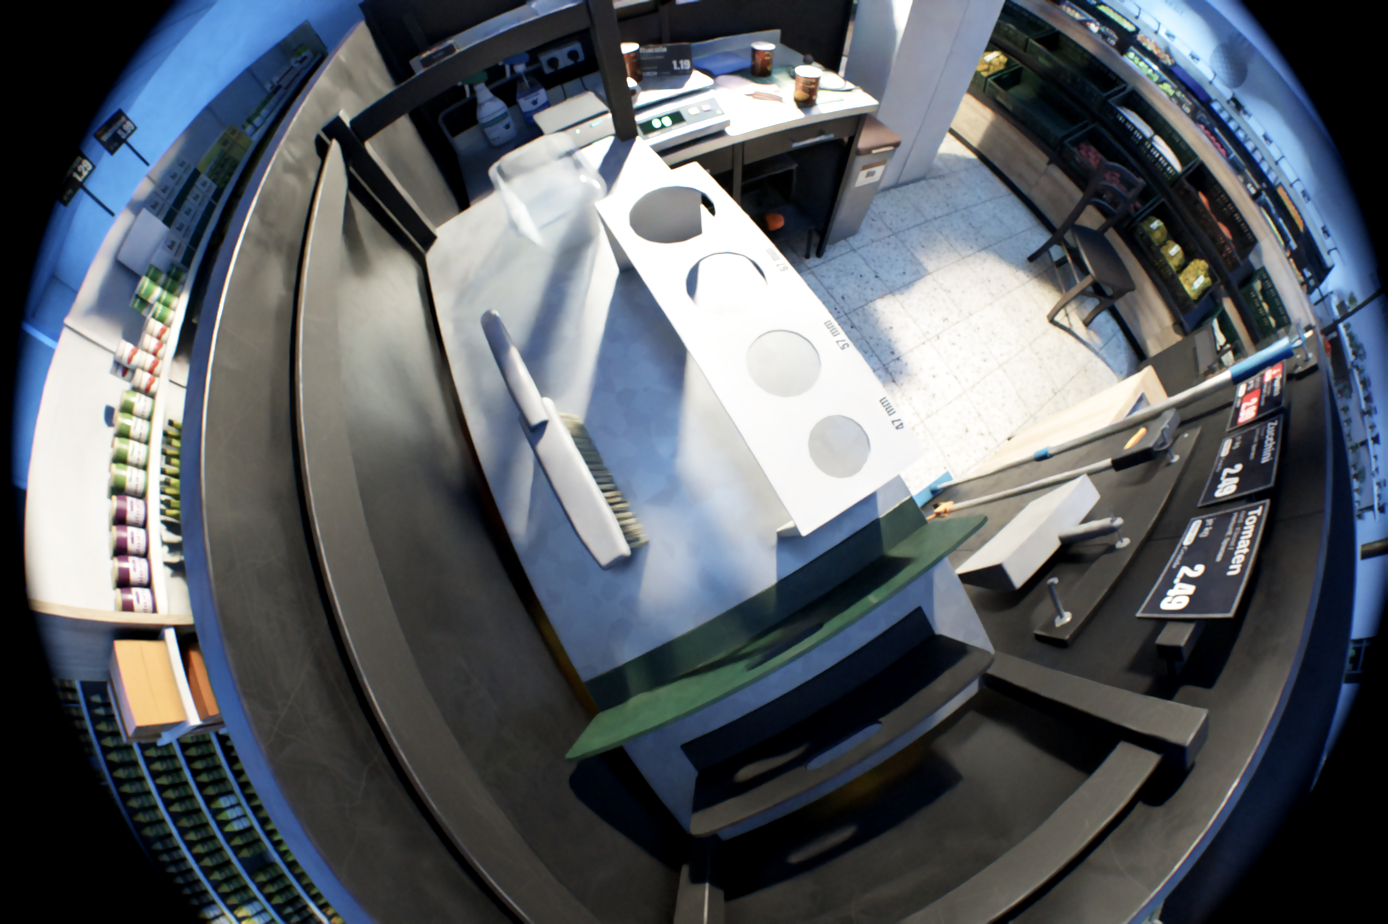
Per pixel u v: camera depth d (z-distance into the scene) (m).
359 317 0.280
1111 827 0.088
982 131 1.845
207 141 0.676
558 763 0.241
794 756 0.266
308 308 0.183
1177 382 1.177
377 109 0.266
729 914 0.196
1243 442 0.186
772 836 0.293
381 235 0.371
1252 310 0.753
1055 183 1.610
